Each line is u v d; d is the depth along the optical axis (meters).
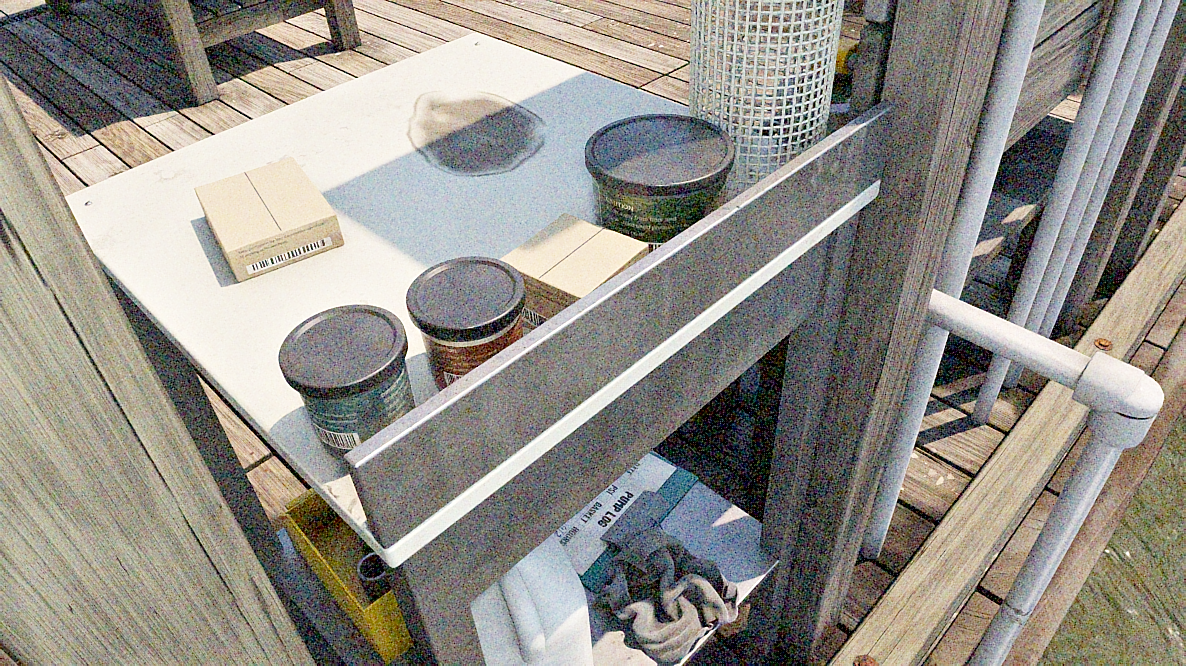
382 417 0.473
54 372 0.242
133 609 0.301
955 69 0.638
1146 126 1.485
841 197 0.668
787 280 0.706
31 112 2.988
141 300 0.627
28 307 0.229
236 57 3.275
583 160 0.757
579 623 0.807
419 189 0.731
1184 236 1.922
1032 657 1.345
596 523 1.100
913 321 0.853
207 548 0.315
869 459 0.971
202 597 0.324
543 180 0.733
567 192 0.715
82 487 0.265
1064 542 0.946
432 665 0.570
